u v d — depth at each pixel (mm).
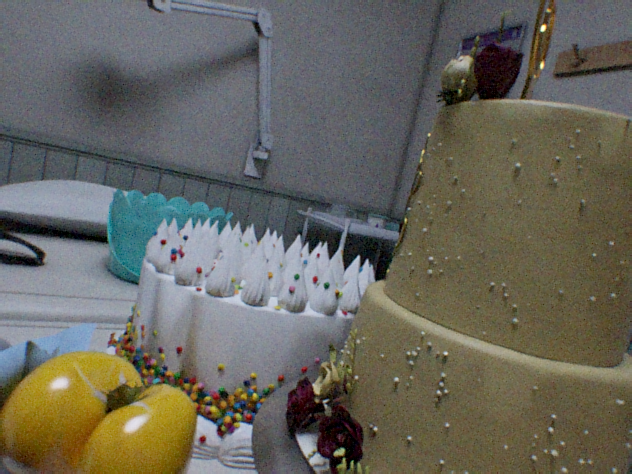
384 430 185
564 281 167
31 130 1478
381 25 2038
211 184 1801
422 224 201
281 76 1858
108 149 1601
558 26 1611
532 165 169
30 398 221
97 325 482
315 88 1944
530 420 162
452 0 2118
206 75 1712
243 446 295
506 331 171
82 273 640
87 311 531
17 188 811
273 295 338
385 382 189
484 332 173
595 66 1453
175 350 319
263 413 237
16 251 669
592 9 1509
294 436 217
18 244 710
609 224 166
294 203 2002
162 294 327
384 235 1774
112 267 673
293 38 1849
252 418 309
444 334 176
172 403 235
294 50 1862
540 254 168
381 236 1767
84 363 245
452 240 185
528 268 169
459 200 185
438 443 171
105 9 1508
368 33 2014
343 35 1956
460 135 190
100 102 1558
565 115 165
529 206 169
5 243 699
